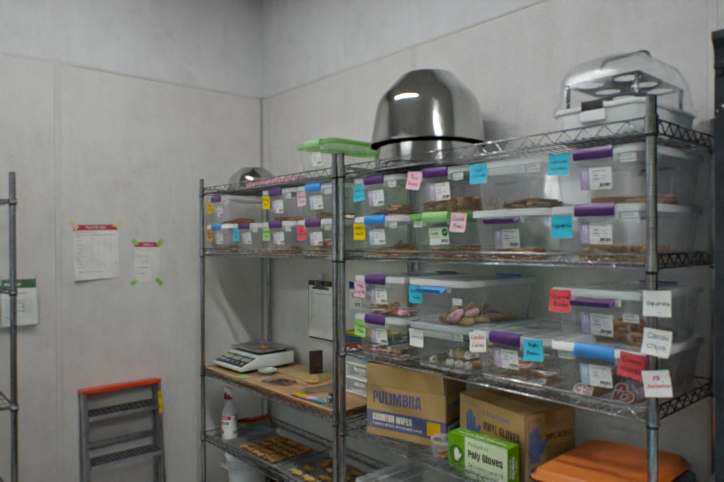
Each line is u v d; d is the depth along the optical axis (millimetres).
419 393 2138
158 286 3198
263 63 3607
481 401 1949
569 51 2065
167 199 3231
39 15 2815
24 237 2773
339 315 2298
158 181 3198
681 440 1793
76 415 2924
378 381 2235
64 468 2888
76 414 2924
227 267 3471
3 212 2717
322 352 3021
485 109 2341
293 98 3363
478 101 2181
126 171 3085
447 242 1924
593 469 1613
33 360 2798
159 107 3202
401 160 2071
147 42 3158
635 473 1569
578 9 2038
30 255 2790
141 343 3137
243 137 3542
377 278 2150
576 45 2045
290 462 2814
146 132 3155
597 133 1500
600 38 1979
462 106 2066
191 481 3323
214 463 3416
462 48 2428
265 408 3617
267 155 3579
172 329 3250
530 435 1787
